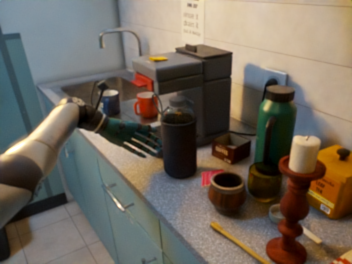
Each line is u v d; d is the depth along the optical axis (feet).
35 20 5.300
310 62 2.933
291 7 2.916
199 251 2.148
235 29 3.589
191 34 4.286
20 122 5.860
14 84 5.533
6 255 5.693
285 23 3.022
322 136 3.078
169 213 2.501
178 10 4.367
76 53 5.866
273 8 3.081
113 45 6.163
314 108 3.053
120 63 6.391
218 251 2.142
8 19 5.098
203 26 4.026
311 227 2.308
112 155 3.348
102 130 2.682
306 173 1.703
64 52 5.750
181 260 2.619
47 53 5.609
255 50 3.441
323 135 3.065
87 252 5.808
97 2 5.685
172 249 2.714
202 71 3.043
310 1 2.746
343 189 2.207
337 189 2.228
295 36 2.977
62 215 6.743
